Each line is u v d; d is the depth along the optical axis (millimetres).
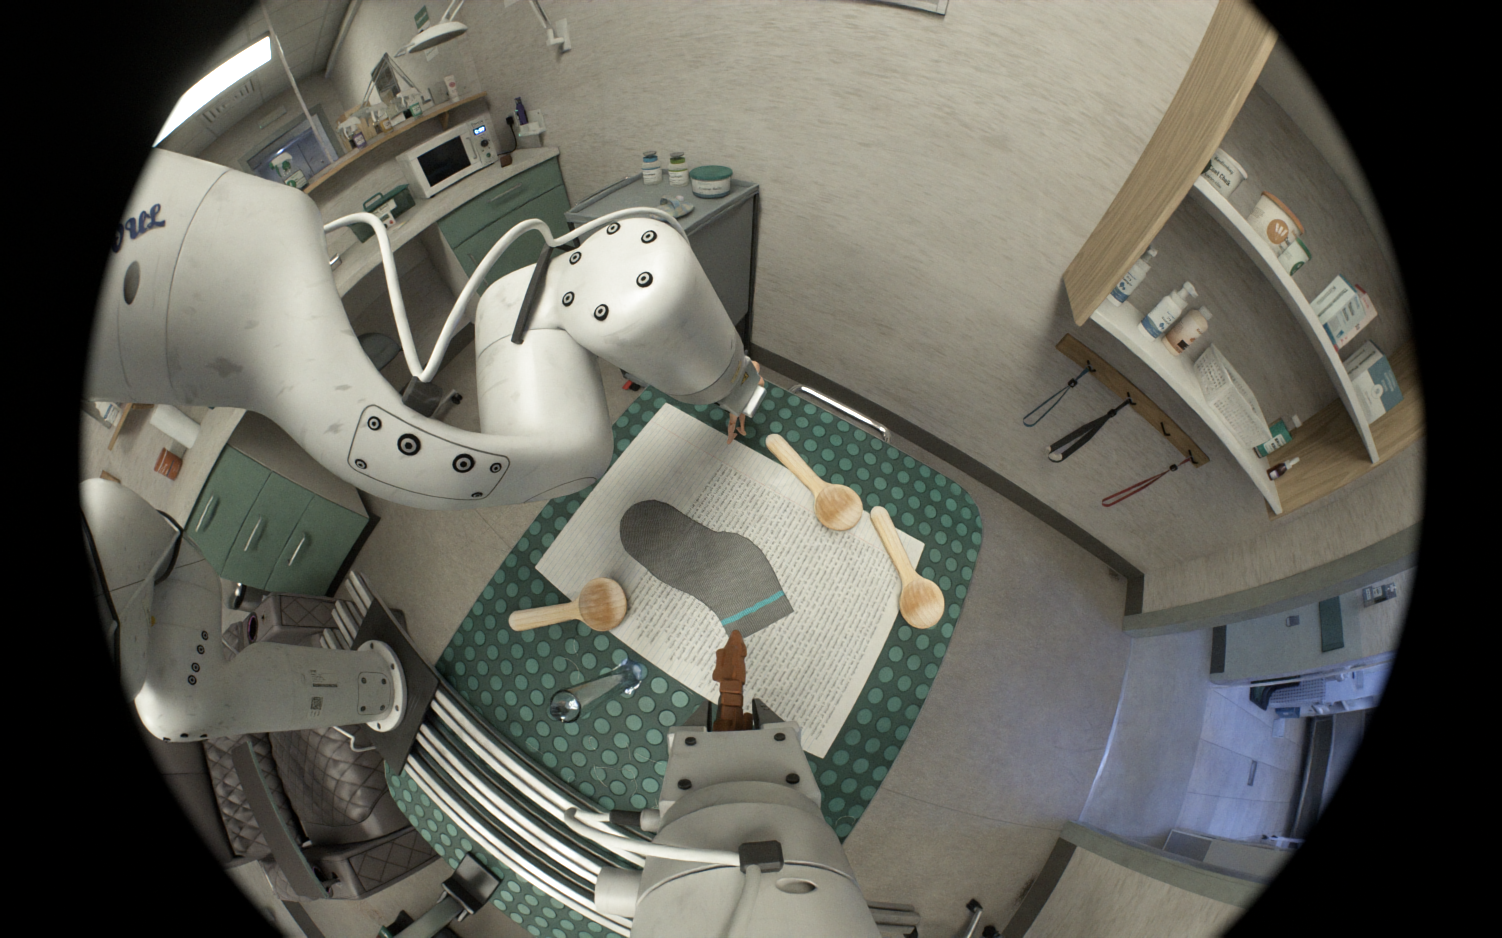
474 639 321
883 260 878
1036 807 676
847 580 390
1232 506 524
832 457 467
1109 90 224
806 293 1130
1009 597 1114
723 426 481
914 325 994
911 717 312
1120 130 269
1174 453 638
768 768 118
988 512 1286
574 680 317
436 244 949
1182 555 802
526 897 158
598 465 167
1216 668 744
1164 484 724
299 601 474
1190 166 156
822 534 416
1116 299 464
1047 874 466
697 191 782
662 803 92
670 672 332
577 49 600
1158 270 406
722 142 788
